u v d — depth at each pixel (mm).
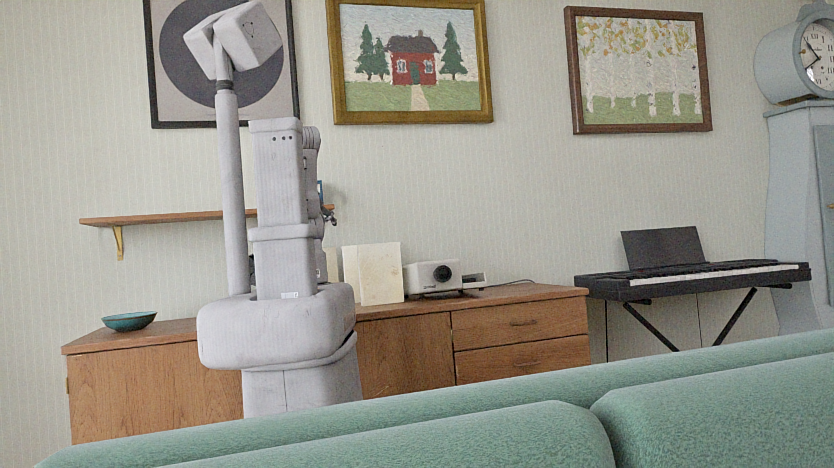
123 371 1567
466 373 1840
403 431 518
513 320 1894
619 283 2114
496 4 2427
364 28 2241
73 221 1950
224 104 1362
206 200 2072
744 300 2467
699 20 2672
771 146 2783
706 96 2663
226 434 565
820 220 2591
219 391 1632
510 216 2402
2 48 1915
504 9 2436
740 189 2741
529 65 2457
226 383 1638
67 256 1941
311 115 2190
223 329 1173
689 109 2654
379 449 493
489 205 2377
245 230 1376
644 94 2589
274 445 561
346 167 2218
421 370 1799
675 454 541
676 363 711
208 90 2074
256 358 1171
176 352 1606
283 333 1169
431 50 2314
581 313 1965
